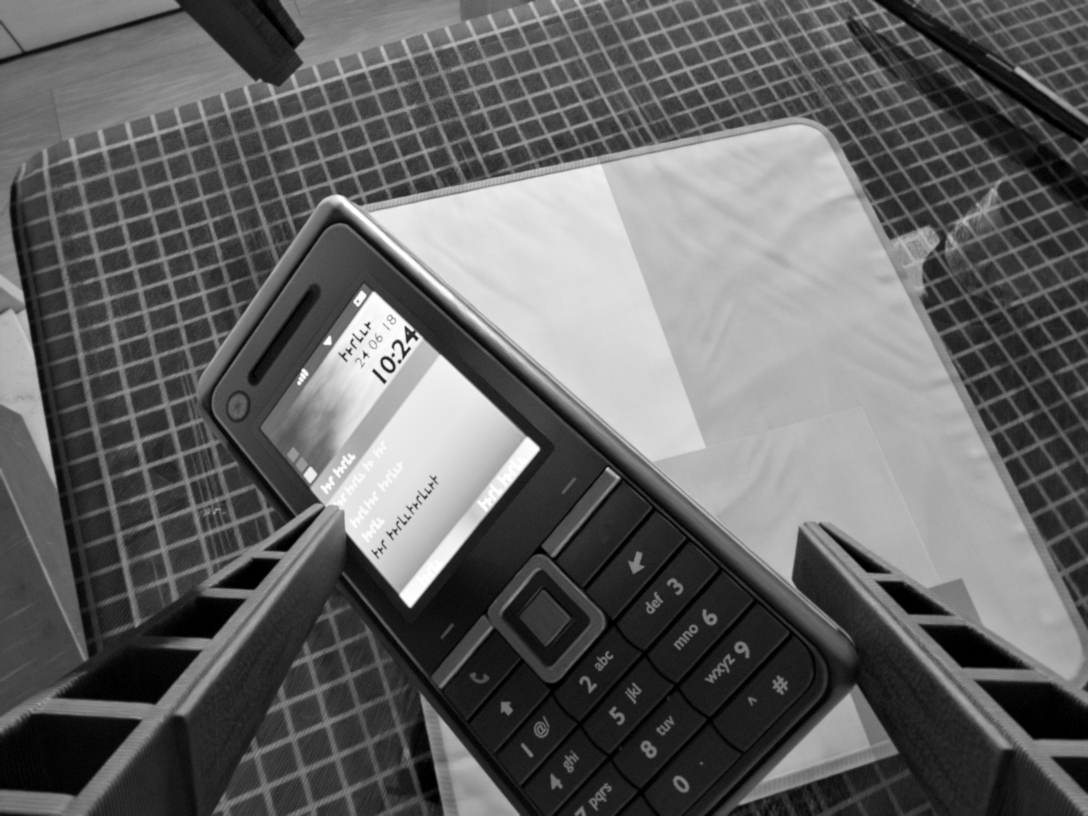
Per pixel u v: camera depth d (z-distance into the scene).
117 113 1.205
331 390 0.117
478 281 0.270
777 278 0.273
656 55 0.319
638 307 0.268
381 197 0.291
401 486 0.109
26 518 0.717
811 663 0.083
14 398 0.861
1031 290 0.280
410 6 1.302
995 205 0.294
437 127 0.303
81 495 0.242
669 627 0.091
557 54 0.317
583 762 0.093
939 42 0.312
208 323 0.269
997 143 0.306
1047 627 0.228
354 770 0.216
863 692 0.085
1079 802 0.052
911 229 0.289
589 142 0.302
